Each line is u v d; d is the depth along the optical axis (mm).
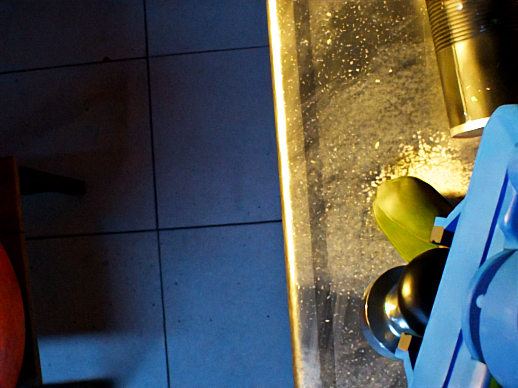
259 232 1800
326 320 882
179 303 1806
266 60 1819
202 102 1826
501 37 786
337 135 895
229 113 1820
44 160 1851
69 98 1854
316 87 899
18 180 1435
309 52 902
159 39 1843
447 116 839
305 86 899
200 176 1818
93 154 1842
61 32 1864
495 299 397
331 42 901
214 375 1791
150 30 1846
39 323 1832
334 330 883
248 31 1826
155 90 1837
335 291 886
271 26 910
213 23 1834
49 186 1619
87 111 1848
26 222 1847
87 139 1845
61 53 1861
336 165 893
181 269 1810
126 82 1844
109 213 1831
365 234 886
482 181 484
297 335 886
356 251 886
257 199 1804
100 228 1831
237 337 1791
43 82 1861
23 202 1850
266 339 1786
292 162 895
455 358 458
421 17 894
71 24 1863
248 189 1807
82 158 1843
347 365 880
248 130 1814
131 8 1853
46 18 1869
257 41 1823
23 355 1384
